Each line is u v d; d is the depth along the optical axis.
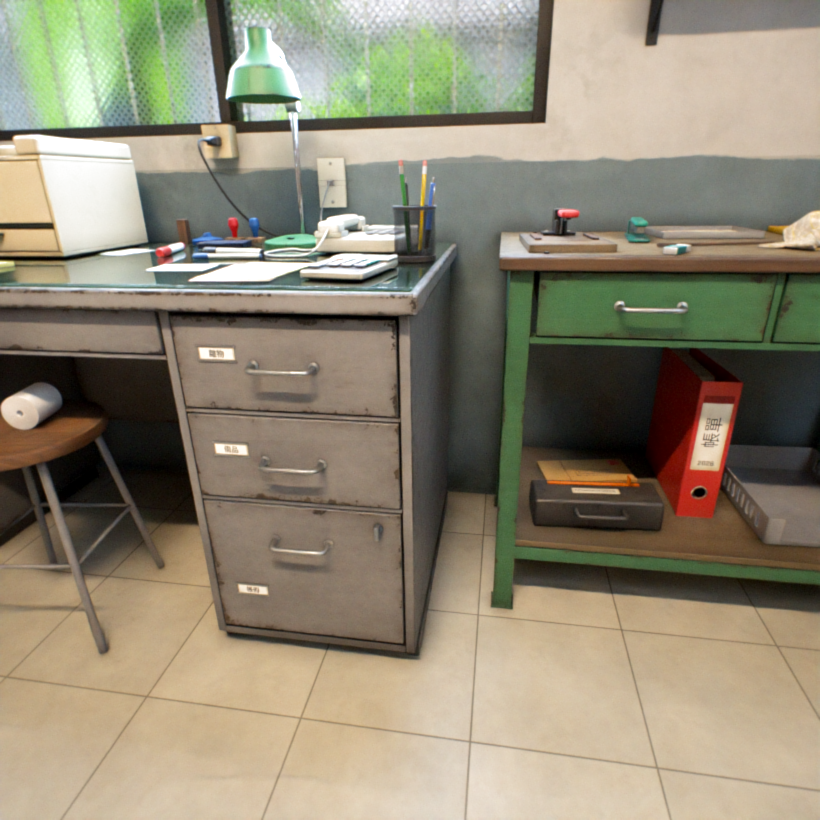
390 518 0.943
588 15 1.186
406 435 0.882
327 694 1.022
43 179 1.107
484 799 0.844
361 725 0.963
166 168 1.456
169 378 1.652
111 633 1.171
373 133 1.343
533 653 1.104
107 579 1.334
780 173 1.239
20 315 0.909
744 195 1.266
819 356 1.372
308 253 1.122
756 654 1.092
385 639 1.051
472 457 1.634
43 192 1.118
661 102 1.224
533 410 1.547
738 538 1.148
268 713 0.987
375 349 0.831
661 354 1.432
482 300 1.454
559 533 1.174
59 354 0.930
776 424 1.453
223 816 0.827
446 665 1.079
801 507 1.244
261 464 0.916
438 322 1.192
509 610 1.215
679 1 1.152
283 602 1.057
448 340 1.453
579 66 1.223
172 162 1.448
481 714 0.979
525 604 1.232
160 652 1.121
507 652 1.107
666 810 0.825
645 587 1.277
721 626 1.162
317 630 1.070
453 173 1.348
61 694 1.032
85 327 0.897
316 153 1.381
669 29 1.172
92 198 1.235
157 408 1.700
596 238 1.010
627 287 0.923
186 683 1.050
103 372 1.682
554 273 0.934
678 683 1.032
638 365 1.452
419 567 1.064
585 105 1.249
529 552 1.158
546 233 1.110
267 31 1.069
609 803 0.835
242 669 1.078
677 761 0.894
